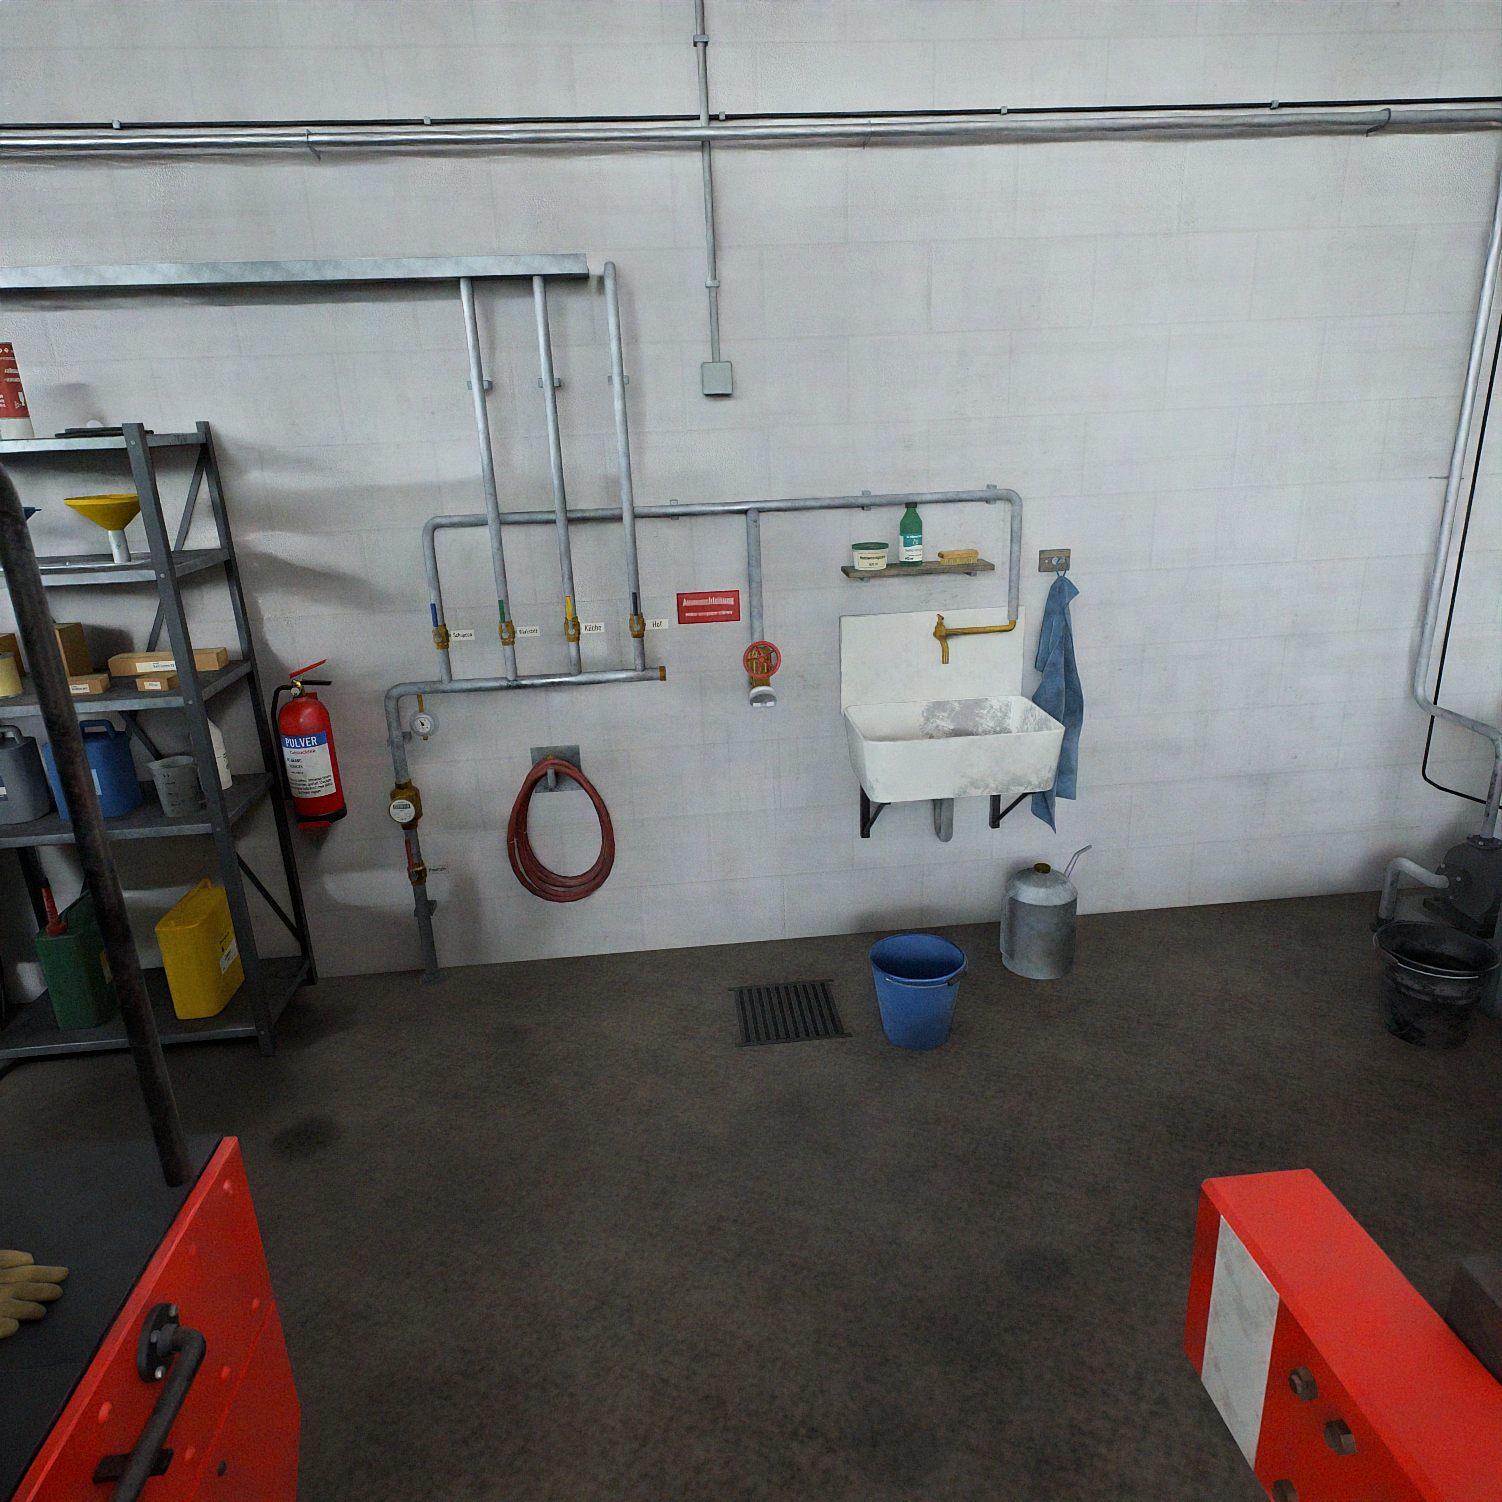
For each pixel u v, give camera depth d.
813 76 2.912
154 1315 1.201
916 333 3.149
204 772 2.889
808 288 3.080
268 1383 1.519
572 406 3.117
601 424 3.141
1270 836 3.811
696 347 3.100
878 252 3.068
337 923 3.559
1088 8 2.927
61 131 2.782
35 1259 1.257
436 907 3.576
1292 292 3.220
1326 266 3.206
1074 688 3.496
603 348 3.076
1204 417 3.313
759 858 3.638
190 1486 1.279
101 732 3.065
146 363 2.972
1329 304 3.242
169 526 3.112
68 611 3.159
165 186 2.843
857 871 3.691
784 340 3.118
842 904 3.726
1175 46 2.978
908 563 3.262
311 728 3.182
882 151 2.987
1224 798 3.744
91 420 2.947
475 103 2.853
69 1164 1.416
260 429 3.054
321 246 2.923
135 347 2.957
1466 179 3.168
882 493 3.287
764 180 2.980
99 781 2.984
